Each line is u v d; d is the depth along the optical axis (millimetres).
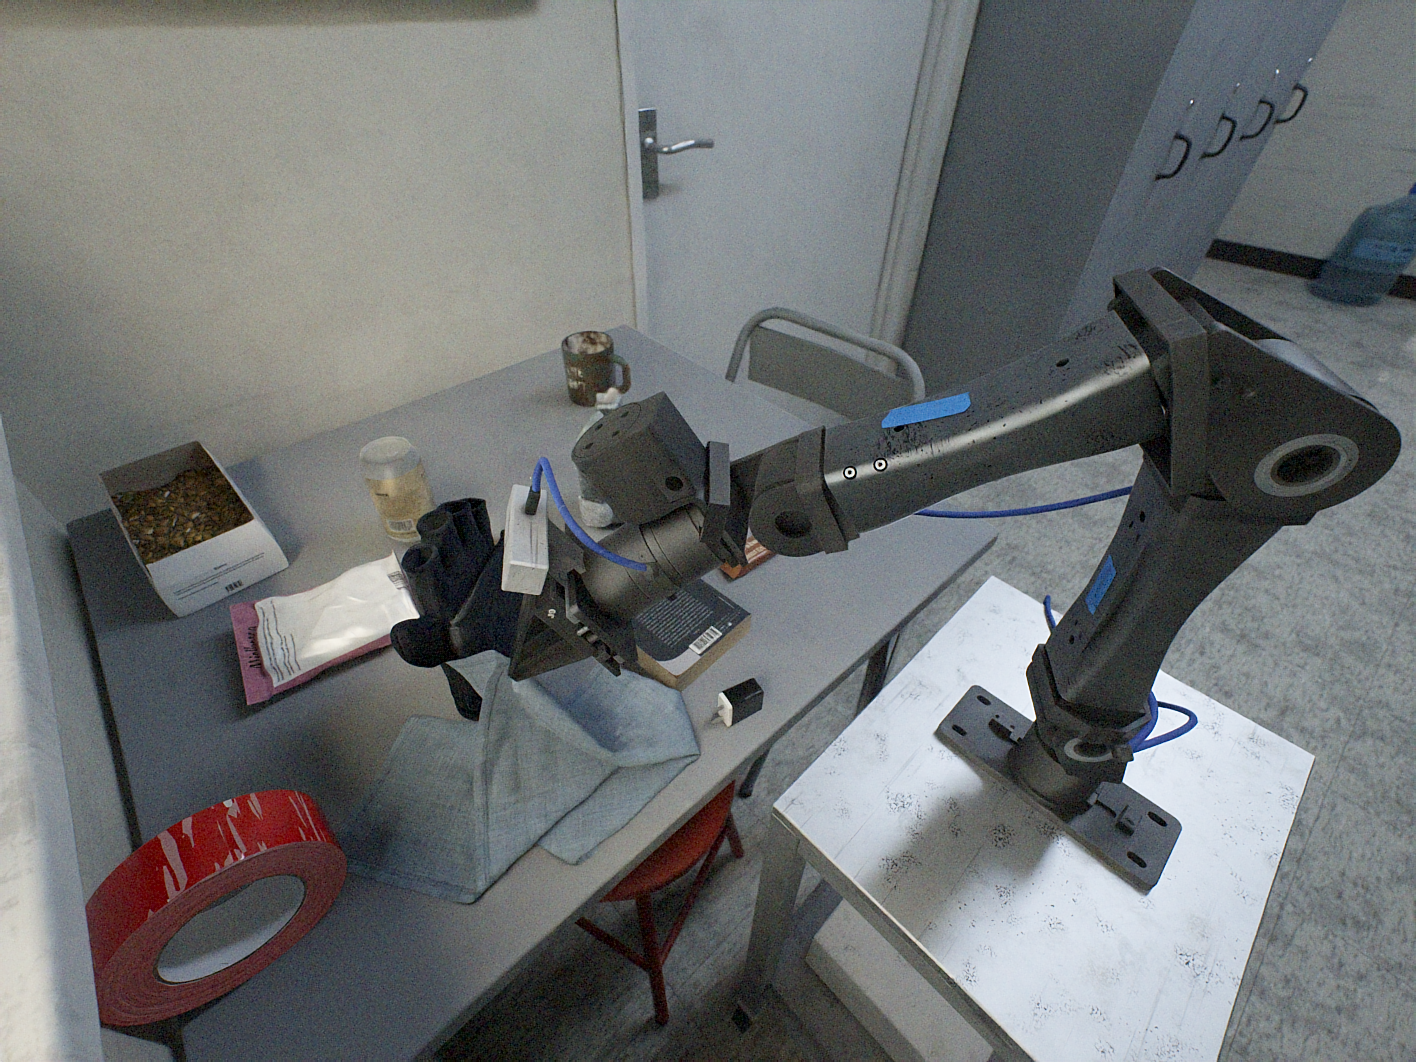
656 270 1371
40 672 370
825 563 776
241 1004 454
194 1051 437
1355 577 1777
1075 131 1519
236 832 418
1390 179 3036
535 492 437
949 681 664
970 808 566
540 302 1157
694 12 1144
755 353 1297
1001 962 481
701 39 1178
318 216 868
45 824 296
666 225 1331
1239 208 3431
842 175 1617
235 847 410
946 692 654
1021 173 1640
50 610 661
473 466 919
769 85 1331
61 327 760
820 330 1170
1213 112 1682
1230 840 549
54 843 294
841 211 1684
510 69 937
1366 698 1494
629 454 403
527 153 1011
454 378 1118
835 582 753
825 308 1849
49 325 753
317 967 469
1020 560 1818
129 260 769
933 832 550
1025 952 486
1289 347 336
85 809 510
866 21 1423
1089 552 1844
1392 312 3042
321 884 467
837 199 1650
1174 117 1522
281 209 838
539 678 652
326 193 862
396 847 528
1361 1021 1057
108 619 709
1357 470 310
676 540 442
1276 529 351
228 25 730
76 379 790
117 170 728
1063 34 1462
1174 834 542
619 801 550
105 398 816
